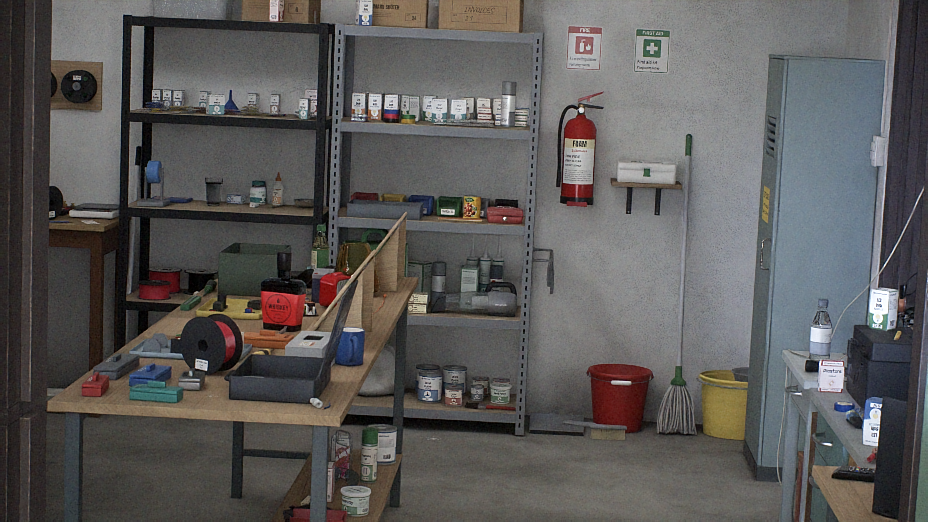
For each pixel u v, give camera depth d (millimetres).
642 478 7148
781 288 7086
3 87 1848
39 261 1943
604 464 7355
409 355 8227
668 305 8140
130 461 7053
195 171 8162
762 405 7152
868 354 4945
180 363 4684
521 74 8035
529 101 8049
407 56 8049
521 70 8033
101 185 8190
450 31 7587
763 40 7965
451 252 8155
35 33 1885
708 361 8165
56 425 7612
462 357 8216
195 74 8104
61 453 7130
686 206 8004
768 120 7409
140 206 7790
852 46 7771
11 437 1911
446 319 7749
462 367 8147
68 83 8043
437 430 7845
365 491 5683
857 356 5054
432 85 8060
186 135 8142
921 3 6696
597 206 8097
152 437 7474
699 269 8112
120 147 8163
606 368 8139
